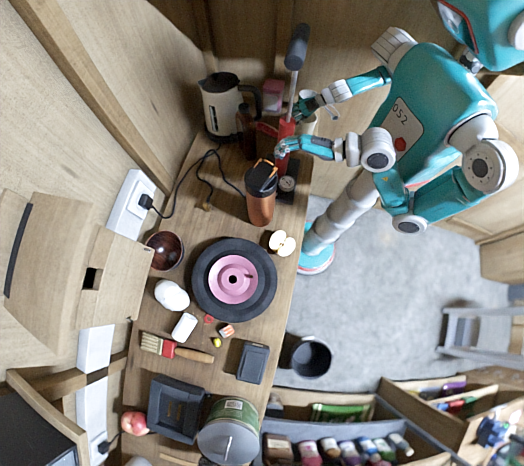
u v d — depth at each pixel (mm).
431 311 1398
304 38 230
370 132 290
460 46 296
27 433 92
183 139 716
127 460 402
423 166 316
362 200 608
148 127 498
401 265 1503
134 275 329
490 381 815
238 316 523
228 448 319
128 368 512
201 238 623
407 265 1503
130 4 220
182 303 535
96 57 237
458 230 1485
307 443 717
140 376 508
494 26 60
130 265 314
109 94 289
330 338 1367
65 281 160
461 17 82
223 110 583
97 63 247
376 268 1498
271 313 569
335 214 780
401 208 368
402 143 326
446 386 1048
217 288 540
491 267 1328
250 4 415
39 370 228
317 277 1482
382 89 630
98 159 361
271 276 551
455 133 212
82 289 210
